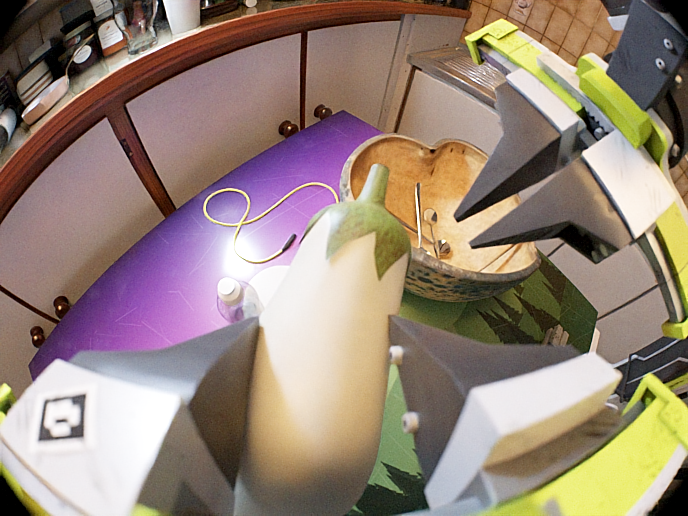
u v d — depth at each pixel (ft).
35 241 0.967
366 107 3.262
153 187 1.777
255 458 0.216
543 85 0.261
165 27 1.247
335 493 0.221
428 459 0.173
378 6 1.853
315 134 2.232
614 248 0.208
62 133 0.789
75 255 1.361
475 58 0.407
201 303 1.439
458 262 1.678
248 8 1.387
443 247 1.713
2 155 0.534
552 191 0.266
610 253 0.225
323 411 0.252
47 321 1.273
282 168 1.994
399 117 3.784
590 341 1.545
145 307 1.369
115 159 1.294
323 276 0.326
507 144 0.308
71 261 1.345
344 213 0.354
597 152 0.216
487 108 2.716
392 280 0.349
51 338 1.095
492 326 1.555
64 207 1.105
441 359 0.182
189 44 1.095
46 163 0.853
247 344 0.261
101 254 1.598
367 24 2.100
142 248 1.550
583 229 0.239
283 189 1.894
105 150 1.186
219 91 1.629
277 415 0.241
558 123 0.249
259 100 1.985
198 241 1.627
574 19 1.783
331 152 2.132
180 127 1.586
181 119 1.546
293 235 1.689
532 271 1.166
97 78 0.823
